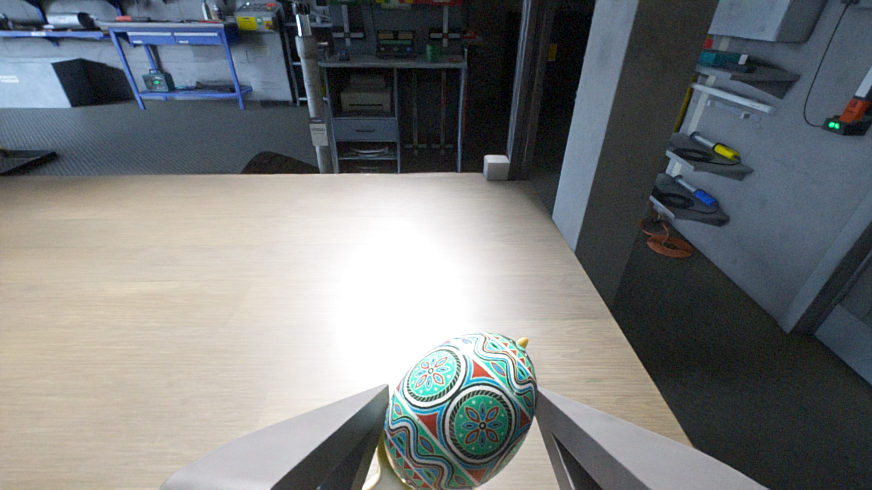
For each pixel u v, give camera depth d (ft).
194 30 13.833
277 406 1.039
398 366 1.155
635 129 2.872
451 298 1.419
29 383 1.094
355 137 8.764
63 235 1.771
